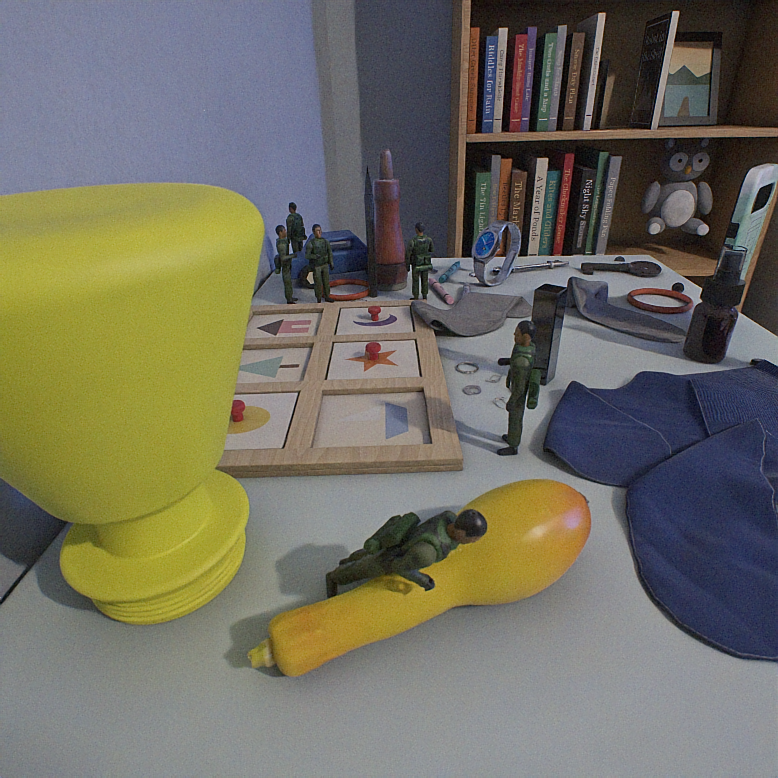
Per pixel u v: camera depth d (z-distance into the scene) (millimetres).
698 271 1305
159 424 172
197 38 516
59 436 154
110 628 229
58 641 224
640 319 523
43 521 296
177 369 163
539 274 683
